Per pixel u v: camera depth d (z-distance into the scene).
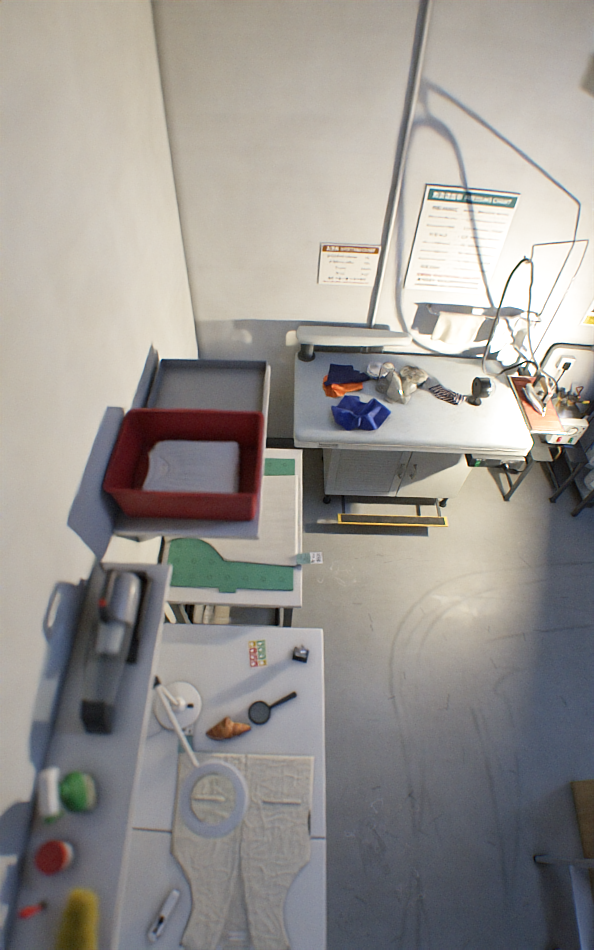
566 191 1.857
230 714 1.642
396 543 2.909
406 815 2.039
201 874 1.343
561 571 2.798
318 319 2.495
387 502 3.092
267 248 2.171
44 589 0.989
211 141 1.783
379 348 2.640
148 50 1.419
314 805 1.472
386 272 2.251
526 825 1.996
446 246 2.112
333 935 1.756
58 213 0.960
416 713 2.315
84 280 1.123
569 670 2.435
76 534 1.150
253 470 1.542
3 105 0.711
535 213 1.953
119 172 1.290
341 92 1.621
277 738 1.597
